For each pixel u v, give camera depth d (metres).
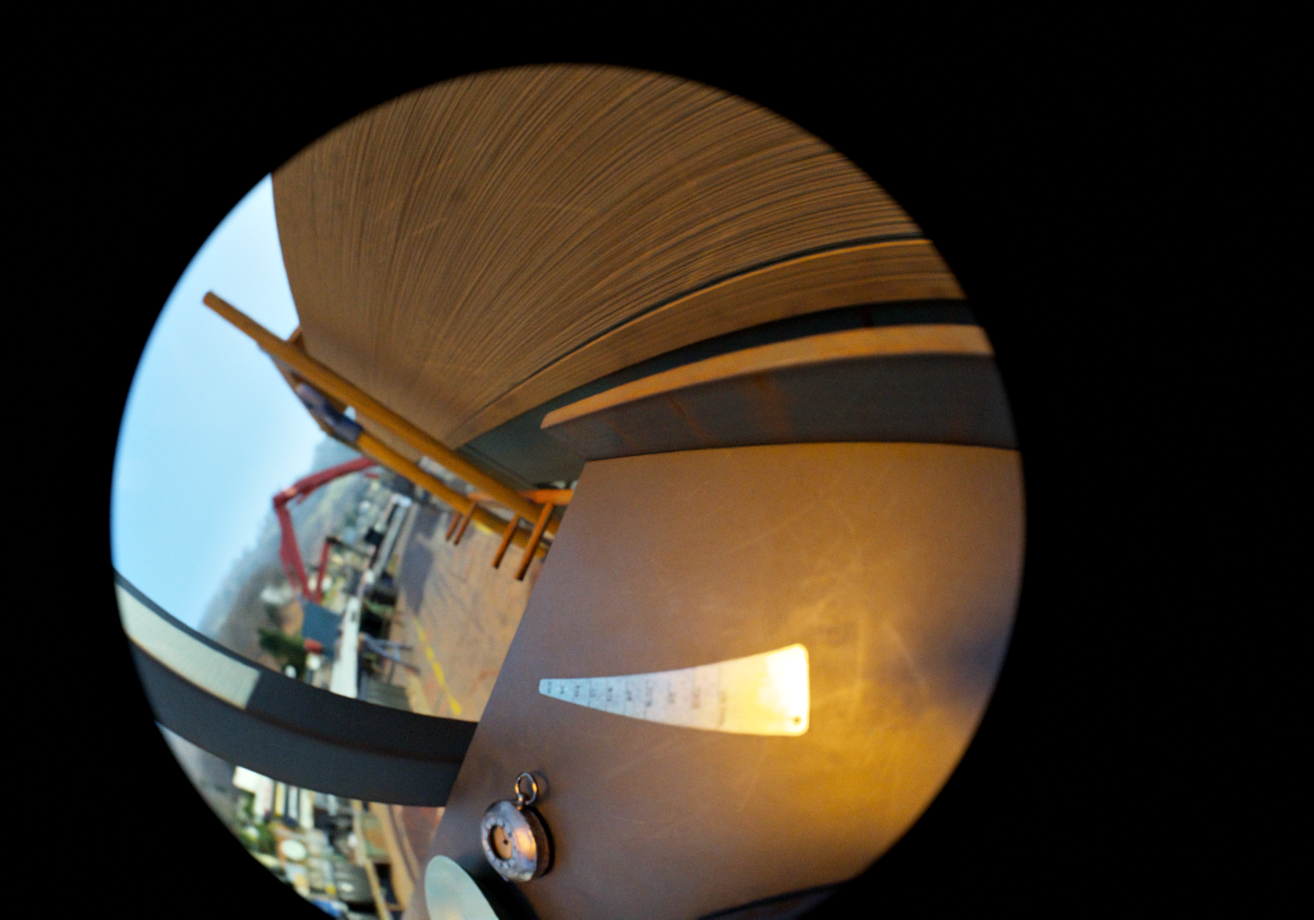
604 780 0.093
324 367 0.251
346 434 0.512
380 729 0.155
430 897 0.085
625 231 0.098
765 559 0.090
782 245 0.070
